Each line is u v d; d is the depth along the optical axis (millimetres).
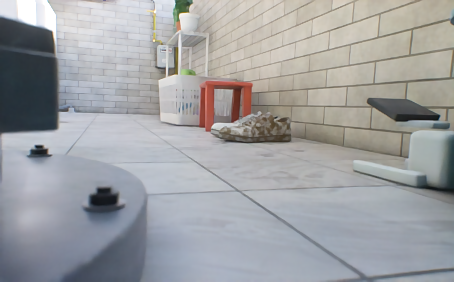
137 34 3717
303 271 252
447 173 530
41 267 144
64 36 3518
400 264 272
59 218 203
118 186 284
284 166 701
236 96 1854
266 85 1708
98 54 3622
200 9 2947
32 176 312
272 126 1196
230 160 755
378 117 1005
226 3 2300
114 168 361
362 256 282
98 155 761
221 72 2391
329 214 390
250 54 1905
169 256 268
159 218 355
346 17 1146
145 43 3749
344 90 1147
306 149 1017
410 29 909
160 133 1398
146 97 3801
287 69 1510
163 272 243
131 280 204
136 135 1271
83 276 149
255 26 1844
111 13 3626
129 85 3738
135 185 289
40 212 214
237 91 1847
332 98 1207
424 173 553
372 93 1029
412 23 904
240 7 2056
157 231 319
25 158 405
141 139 1136
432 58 848
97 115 3034
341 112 1160
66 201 238
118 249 179
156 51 3790
